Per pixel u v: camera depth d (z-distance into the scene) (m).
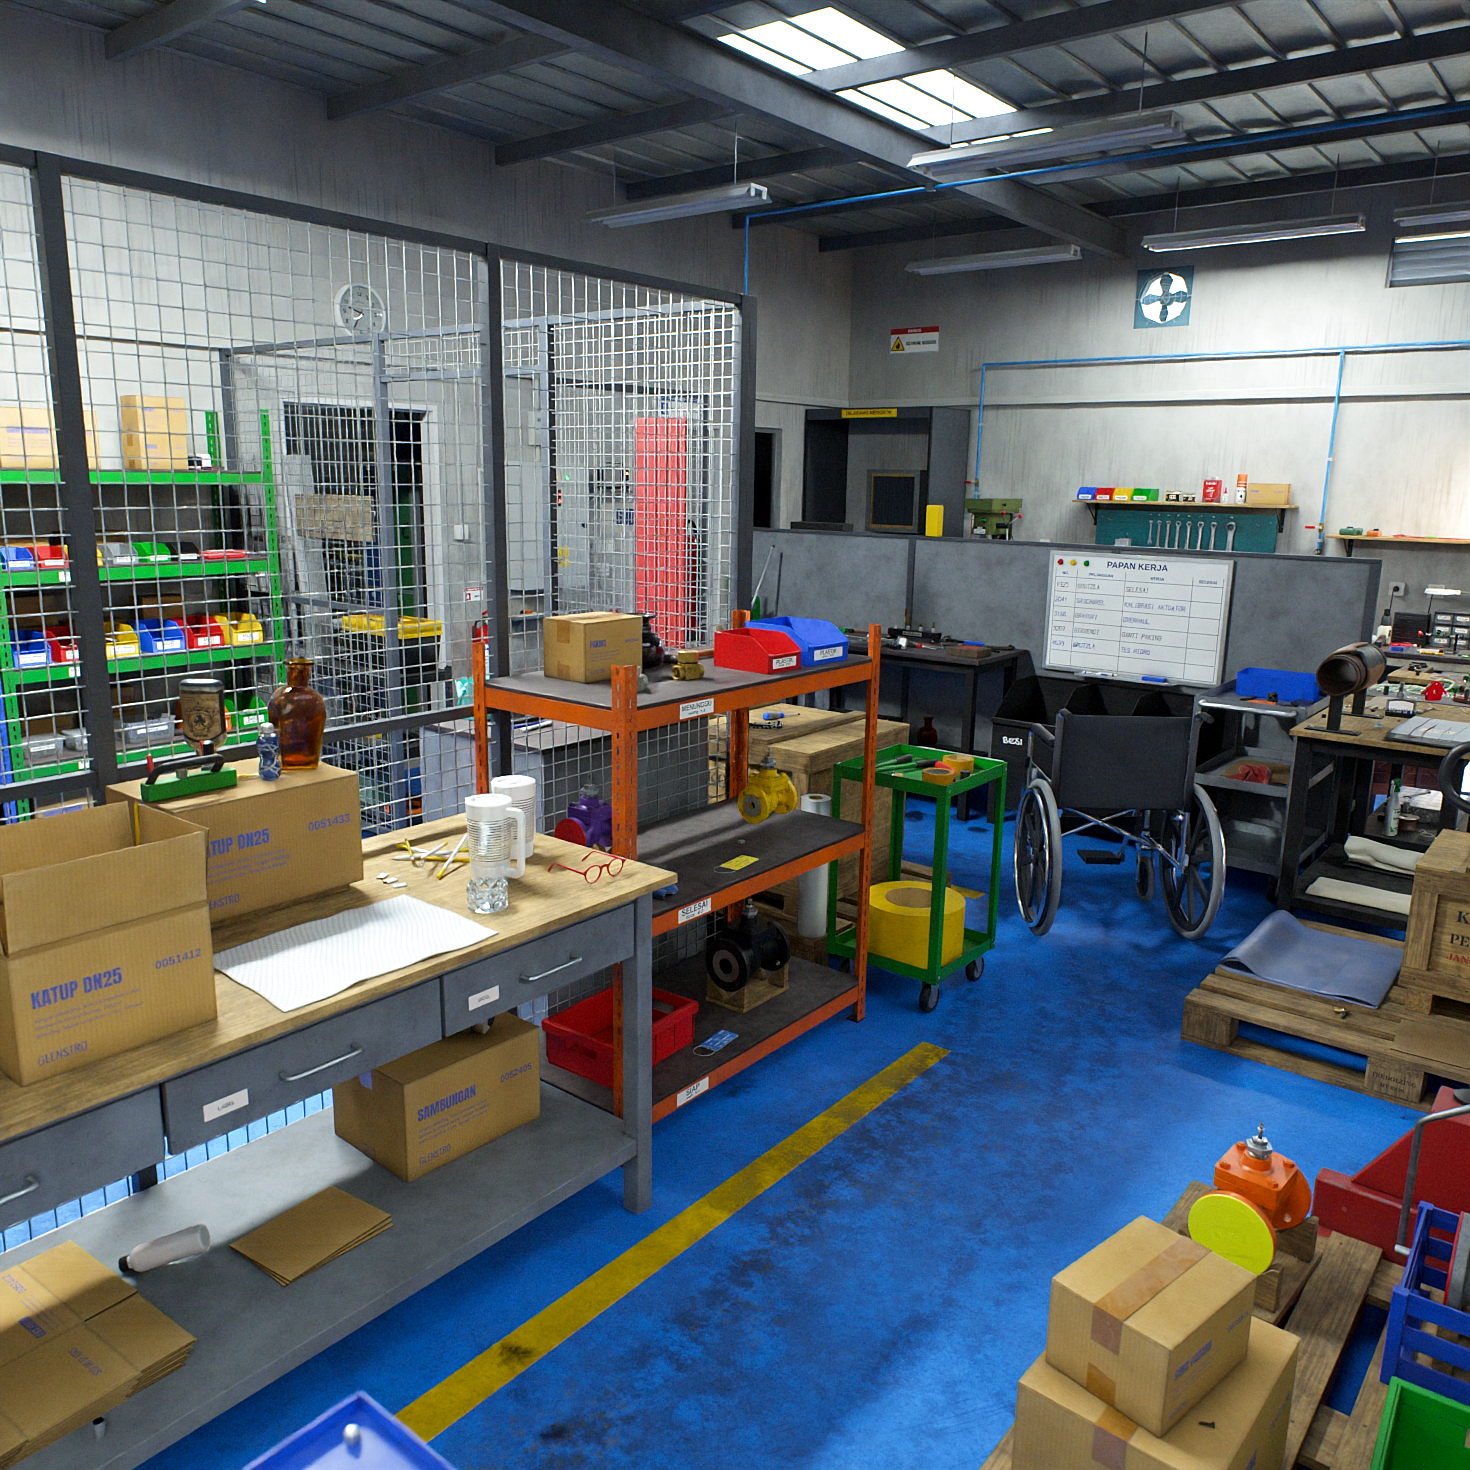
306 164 5.996
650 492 4.202
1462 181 7.120
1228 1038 3.690
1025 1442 1.833
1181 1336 1.716
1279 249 7.794
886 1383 2.330
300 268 6.052
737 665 3.357
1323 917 4.874
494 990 2.373
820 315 9.548
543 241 7.245
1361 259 7.511
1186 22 4.906
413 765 7.120
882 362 9.758
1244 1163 2.402
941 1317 2.516
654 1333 2.455
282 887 2.408
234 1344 2.129
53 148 5.100
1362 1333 2.489
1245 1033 3.836
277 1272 2.303
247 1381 2.054
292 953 2.212
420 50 5.384
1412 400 7.457
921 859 5.528
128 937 1.817
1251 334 7.979
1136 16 4.582
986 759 4.073
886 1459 2.150
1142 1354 1.724
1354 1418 2.076
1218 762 5.483
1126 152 6.864
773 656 3.288
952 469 9.241
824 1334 2.460
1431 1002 3.650
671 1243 2.742
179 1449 2.146
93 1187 1.789
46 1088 1.730
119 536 5.334
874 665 3.624
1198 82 5.485
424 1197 2.568
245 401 5.928
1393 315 7.449
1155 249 7.560
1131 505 8.662
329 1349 2.396
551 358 4.404
